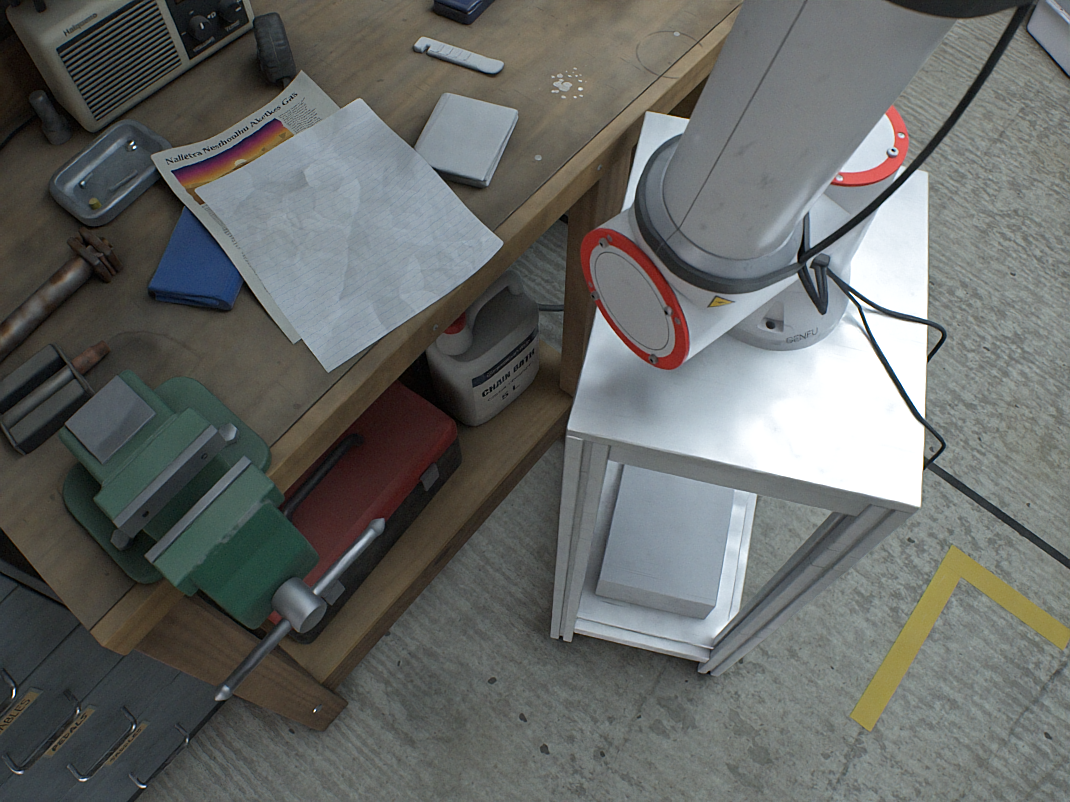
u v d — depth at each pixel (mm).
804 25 351
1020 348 1857
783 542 1649
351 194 886
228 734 1474
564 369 1496
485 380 1396
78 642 973
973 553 1637
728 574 1468
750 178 452
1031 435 1757
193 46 950
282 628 632
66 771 1122
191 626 838
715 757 1466
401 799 1430
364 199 884
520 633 1567
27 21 813
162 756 1369
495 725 1491
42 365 766
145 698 1200
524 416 1540
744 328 761
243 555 601
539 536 1654
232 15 945
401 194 880
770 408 747
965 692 1512
